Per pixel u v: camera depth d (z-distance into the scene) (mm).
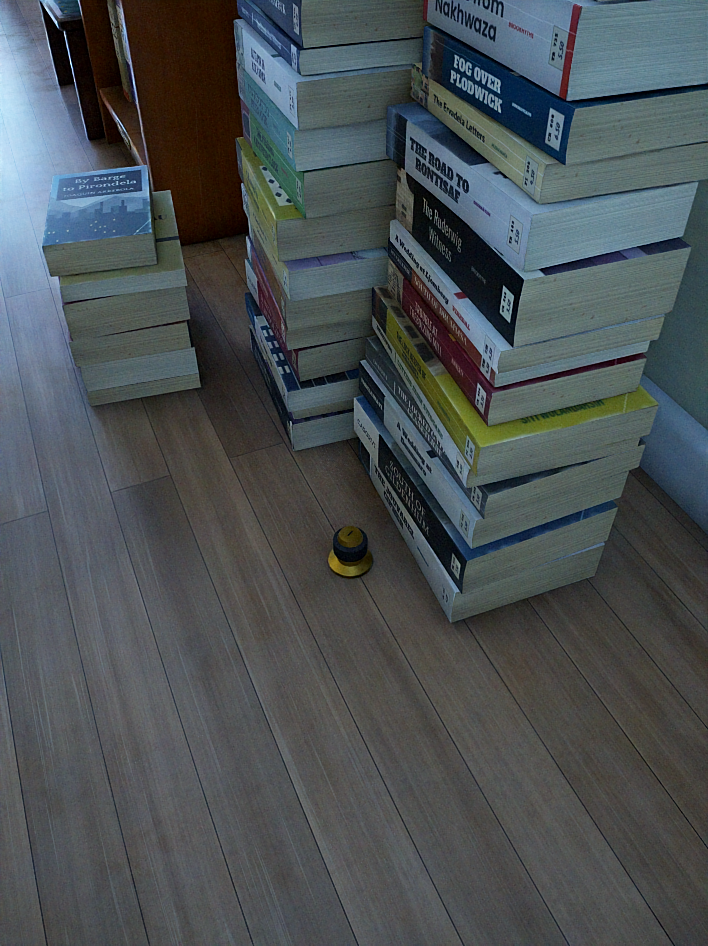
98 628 698
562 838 566
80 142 1497
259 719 635
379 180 688
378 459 771
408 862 554
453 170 530
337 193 681
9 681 659
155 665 671
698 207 690
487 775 601
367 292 756
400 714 639
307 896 538
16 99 1682
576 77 420
